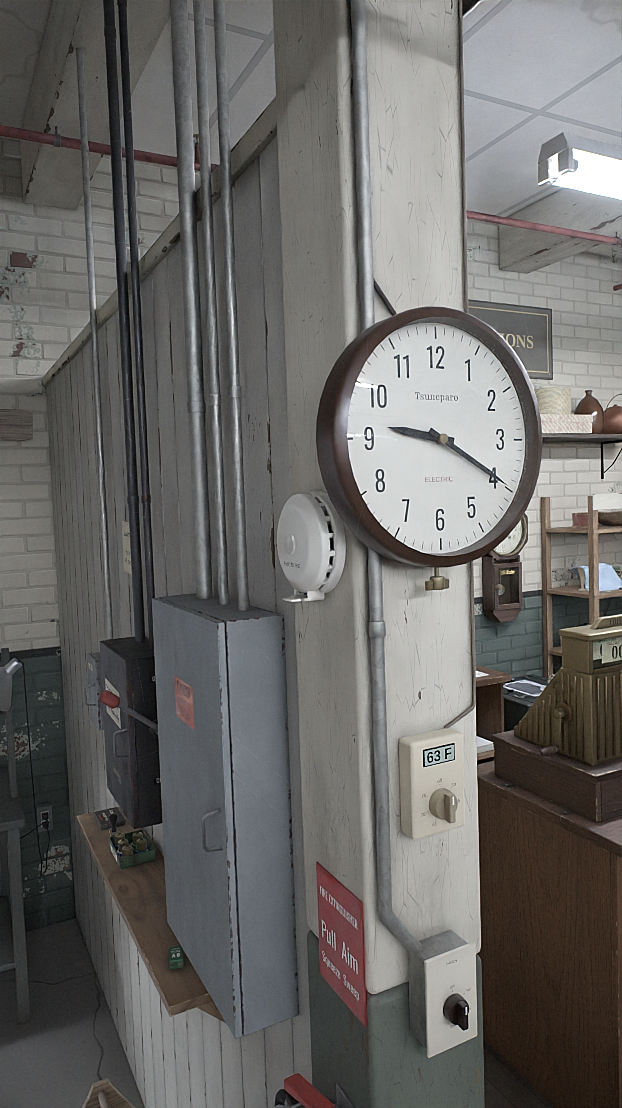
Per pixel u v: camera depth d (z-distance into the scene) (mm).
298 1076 944
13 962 2630
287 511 934
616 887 1936
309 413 950
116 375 2004
